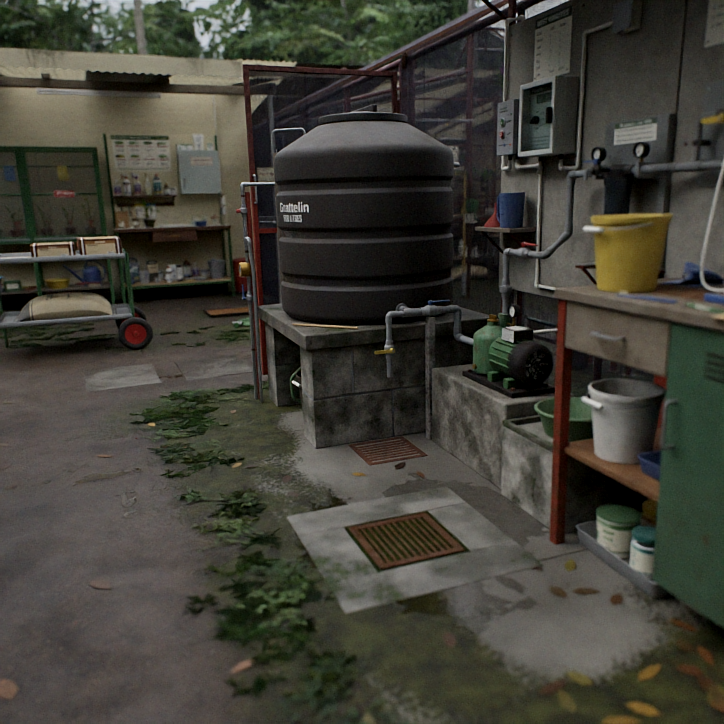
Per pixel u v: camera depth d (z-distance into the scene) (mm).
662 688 1642
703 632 1843
